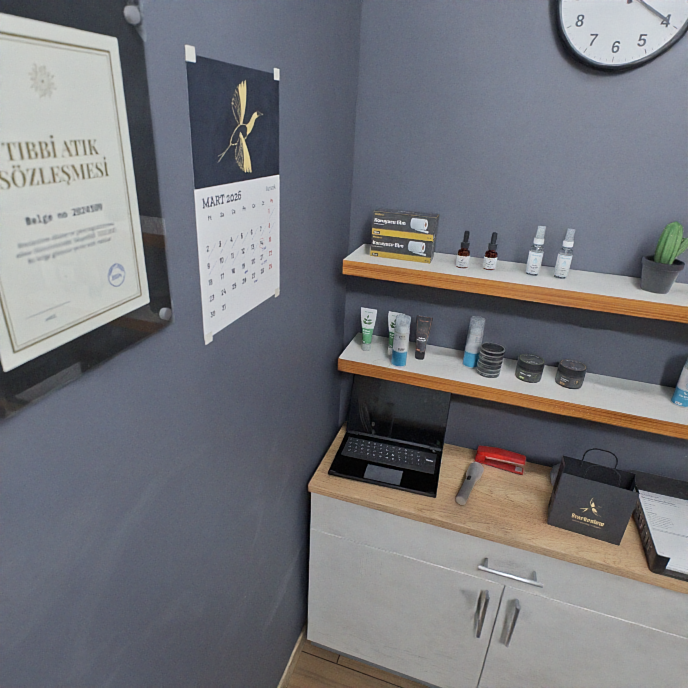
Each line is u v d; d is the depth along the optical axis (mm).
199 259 770
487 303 1471
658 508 1422
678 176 1202
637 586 1259
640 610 1285
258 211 928
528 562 1337
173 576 866
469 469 1499
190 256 747
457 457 1611
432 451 1607
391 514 1423
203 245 774
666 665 1327
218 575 1045
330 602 1658
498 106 1263
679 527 1358
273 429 1201
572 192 1287
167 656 896
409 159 1381
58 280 504
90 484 627
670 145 1183
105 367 616
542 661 1462
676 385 1307
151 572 797
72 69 477
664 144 1186
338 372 1687
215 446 931
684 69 1120
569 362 1380
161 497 787
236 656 1231
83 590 650
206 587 1000
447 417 1599
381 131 1375
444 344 1565
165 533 817
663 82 1141
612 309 1171
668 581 1209
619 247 1302
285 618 1594
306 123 1069
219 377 899
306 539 1670
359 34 1292
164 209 671
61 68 466
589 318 1396
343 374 1728
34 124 449
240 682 1293
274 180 969
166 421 763
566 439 1561
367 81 1336
